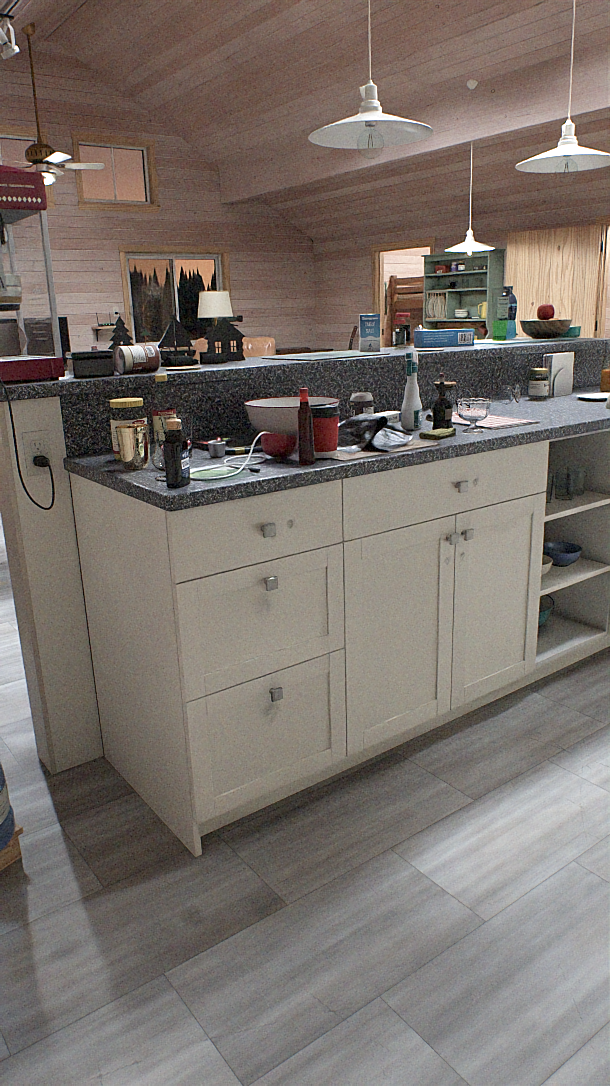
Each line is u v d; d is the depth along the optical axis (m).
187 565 1.635
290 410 2.041
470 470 2.103
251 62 7.211
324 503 1.822
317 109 7.551
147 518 1.678
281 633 1.839
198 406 2.227
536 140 6.706
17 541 2.001
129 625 1.898
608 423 2.407
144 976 1.512
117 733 2.145
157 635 1.763
